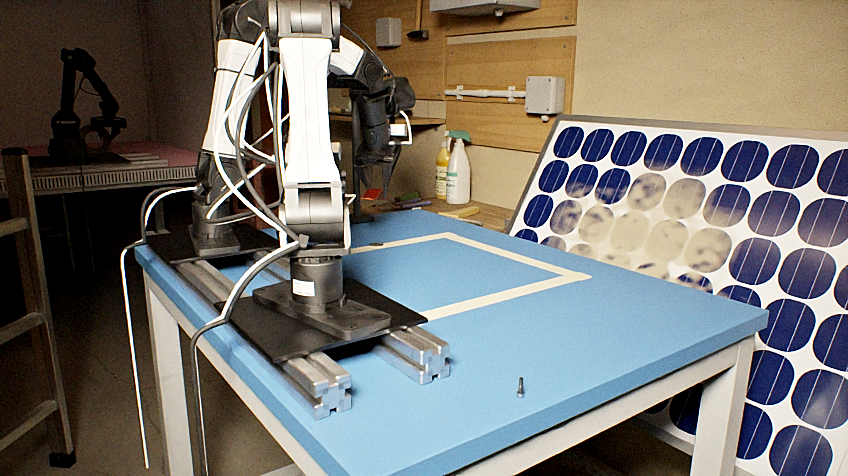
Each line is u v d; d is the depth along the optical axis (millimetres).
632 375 704
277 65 808
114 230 3828
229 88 1017
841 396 958
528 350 750
